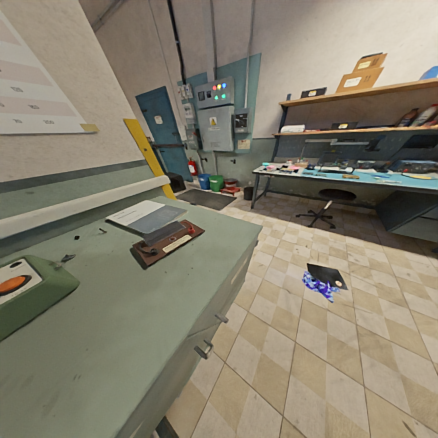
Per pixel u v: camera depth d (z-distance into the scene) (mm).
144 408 156
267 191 2261
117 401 119
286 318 811
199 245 284
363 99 1120
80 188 337
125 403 118
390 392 569
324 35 1001
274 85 1329
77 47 250
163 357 142
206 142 2060
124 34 1682
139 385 126
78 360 142
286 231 1516
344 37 967
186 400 575
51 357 145
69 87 261
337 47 1009
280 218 1749
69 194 325
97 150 332
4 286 165
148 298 194
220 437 501
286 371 632
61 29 230
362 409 538
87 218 376
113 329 164
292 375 620
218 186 2513
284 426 514
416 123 959
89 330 165
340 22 935
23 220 267
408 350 673
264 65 1266
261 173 1406
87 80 275
